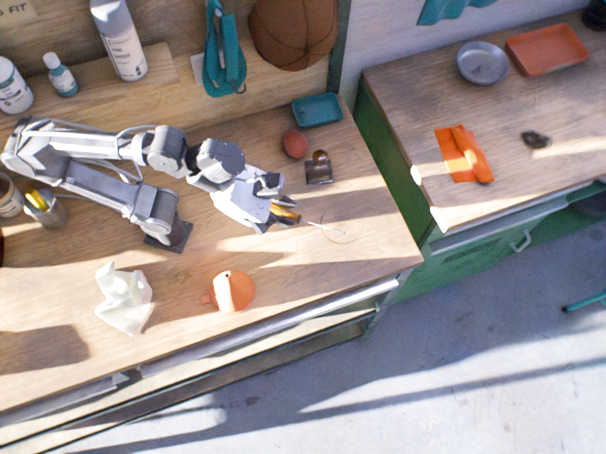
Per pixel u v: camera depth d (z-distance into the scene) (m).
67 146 0.866
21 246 1.187
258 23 1.012
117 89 0.978
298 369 1.924
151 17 0.969
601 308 2.038
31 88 0.976
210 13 0.946
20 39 0.909
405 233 1.216
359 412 1.865
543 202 1.432
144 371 1.114
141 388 1.465
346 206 1.243
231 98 1.257
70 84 0.948
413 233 1.409
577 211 2.089
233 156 0.858
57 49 0.956
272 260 1.183
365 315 1.580
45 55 0.898
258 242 1.201
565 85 1.381
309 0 0.970
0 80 0.874
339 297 1.189
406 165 1.309
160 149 0.830
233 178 0.915
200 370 1.489
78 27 0.931
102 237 1.200
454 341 1.976
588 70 1.405
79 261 1.174
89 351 1.092
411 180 1.309
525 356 1.956
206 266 1.175
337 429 1.840
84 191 1.001
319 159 1.203
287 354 1.828
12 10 0.855
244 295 1.117
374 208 1.242
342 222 1.225
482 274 2.090
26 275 1.159
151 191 1.069
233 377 1.792
